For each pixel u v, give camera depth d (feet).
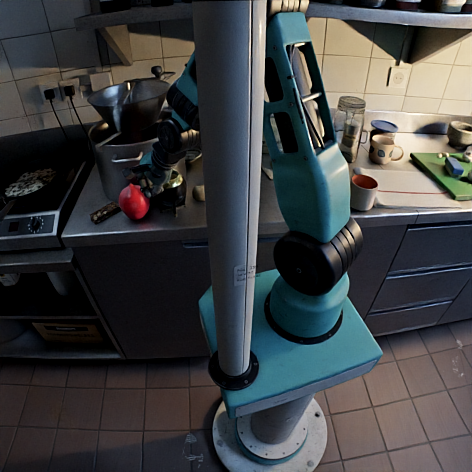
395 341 4.999
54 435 3.921
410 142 4.107
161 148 2.042
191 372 4.772
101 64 3.478
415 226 3.160
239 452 3.707
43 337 4.489
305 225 1.510
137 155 2.694
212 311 2.111
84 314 3.813
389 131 3.743
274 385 1.711
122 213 2.975
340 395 4.380
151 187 2.505
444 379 4.381
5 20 3.010
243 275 1.136
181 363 4.892
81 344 4.581
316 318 1.760
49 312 3.821
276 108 1.294
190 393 4.509
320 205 1.388
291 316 1.828
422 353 4.774
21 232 2.958
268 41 1.139
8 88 3.514
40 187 3.277
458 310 4.453
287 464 3.559
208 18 0.604
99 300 3.500
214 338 1.957
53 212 3.058
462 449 3.617
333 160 1.392
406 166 3.580
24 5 2.941
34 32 3.133
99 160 2.819
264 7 0.617
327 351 1.856
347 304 2.113
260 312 2.096
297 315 1.792
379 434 3.876
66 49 3.318
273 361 1.826
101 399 4.390
